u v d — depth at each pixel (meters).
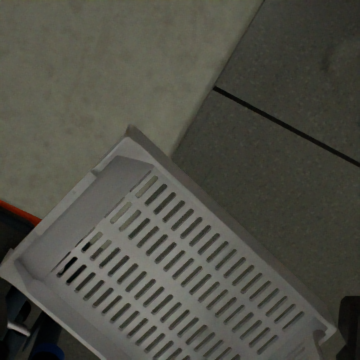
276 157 1.243
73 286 0.115
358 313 0.102
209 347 0.118
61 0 0.294
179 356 0.118
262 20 1.137
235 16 0.292
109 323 0.117
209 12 0.292
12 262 0.107
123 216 0.112
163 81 0.307
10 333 0.847
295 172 1.254
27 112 0.318
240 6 0.290
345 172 1.247
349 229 1.297
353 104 1.189
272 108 1.203
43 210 0.341
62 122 0.319
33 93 0.314
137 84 0.309
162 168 0.103
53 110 0.317
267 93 1.191
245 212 1.297
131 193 0.111
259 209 1.292
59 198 0.337
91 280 0.115
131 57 0.303
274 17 1.133
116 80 0.308
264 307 0.116
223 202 1.291
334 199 1.272
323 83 1.177
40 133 0.322
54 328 0.821
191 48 0.300
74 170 0.330
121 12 0.295
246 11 0.291
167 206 0.111
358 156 1.231
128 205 0.336
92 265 0.114
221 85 1.191
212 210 0.106
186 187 0.104
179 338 0.117
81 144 0.323
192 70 0.304
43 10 0.297
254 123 1.217
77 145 0.324
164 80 0.307
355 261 1.327
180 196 0.111
